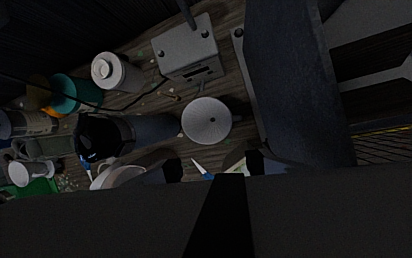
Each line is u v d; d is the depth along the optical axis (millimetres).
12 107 627
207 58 237
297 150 124
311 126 87
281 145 176
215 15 357
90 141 180
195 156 422
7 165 699
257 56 164
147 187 56
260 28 126
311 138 92
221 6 350
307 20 63
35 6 296
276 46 104
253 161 86
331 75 61
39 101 377
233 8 344
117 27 401
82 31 385
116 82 351
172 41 243
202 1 360
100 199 52
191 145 421
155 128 283
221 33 358
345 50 249
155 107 436
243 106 367
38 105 380
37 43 387
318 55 63
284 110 127
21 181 512
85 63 486
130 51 434
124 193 54
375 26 272
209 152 409
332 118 66
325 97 66
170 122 353
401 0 259
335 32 289
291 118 116
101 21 369
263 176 52
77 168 567
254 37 154
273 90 142
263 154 88
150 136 267
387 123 286
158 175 89
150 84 431
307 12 61
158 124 298
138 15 380
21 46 384
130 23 399
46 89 331
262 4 107
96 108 448
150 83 430
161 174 91
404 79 267
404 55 254
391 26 267
